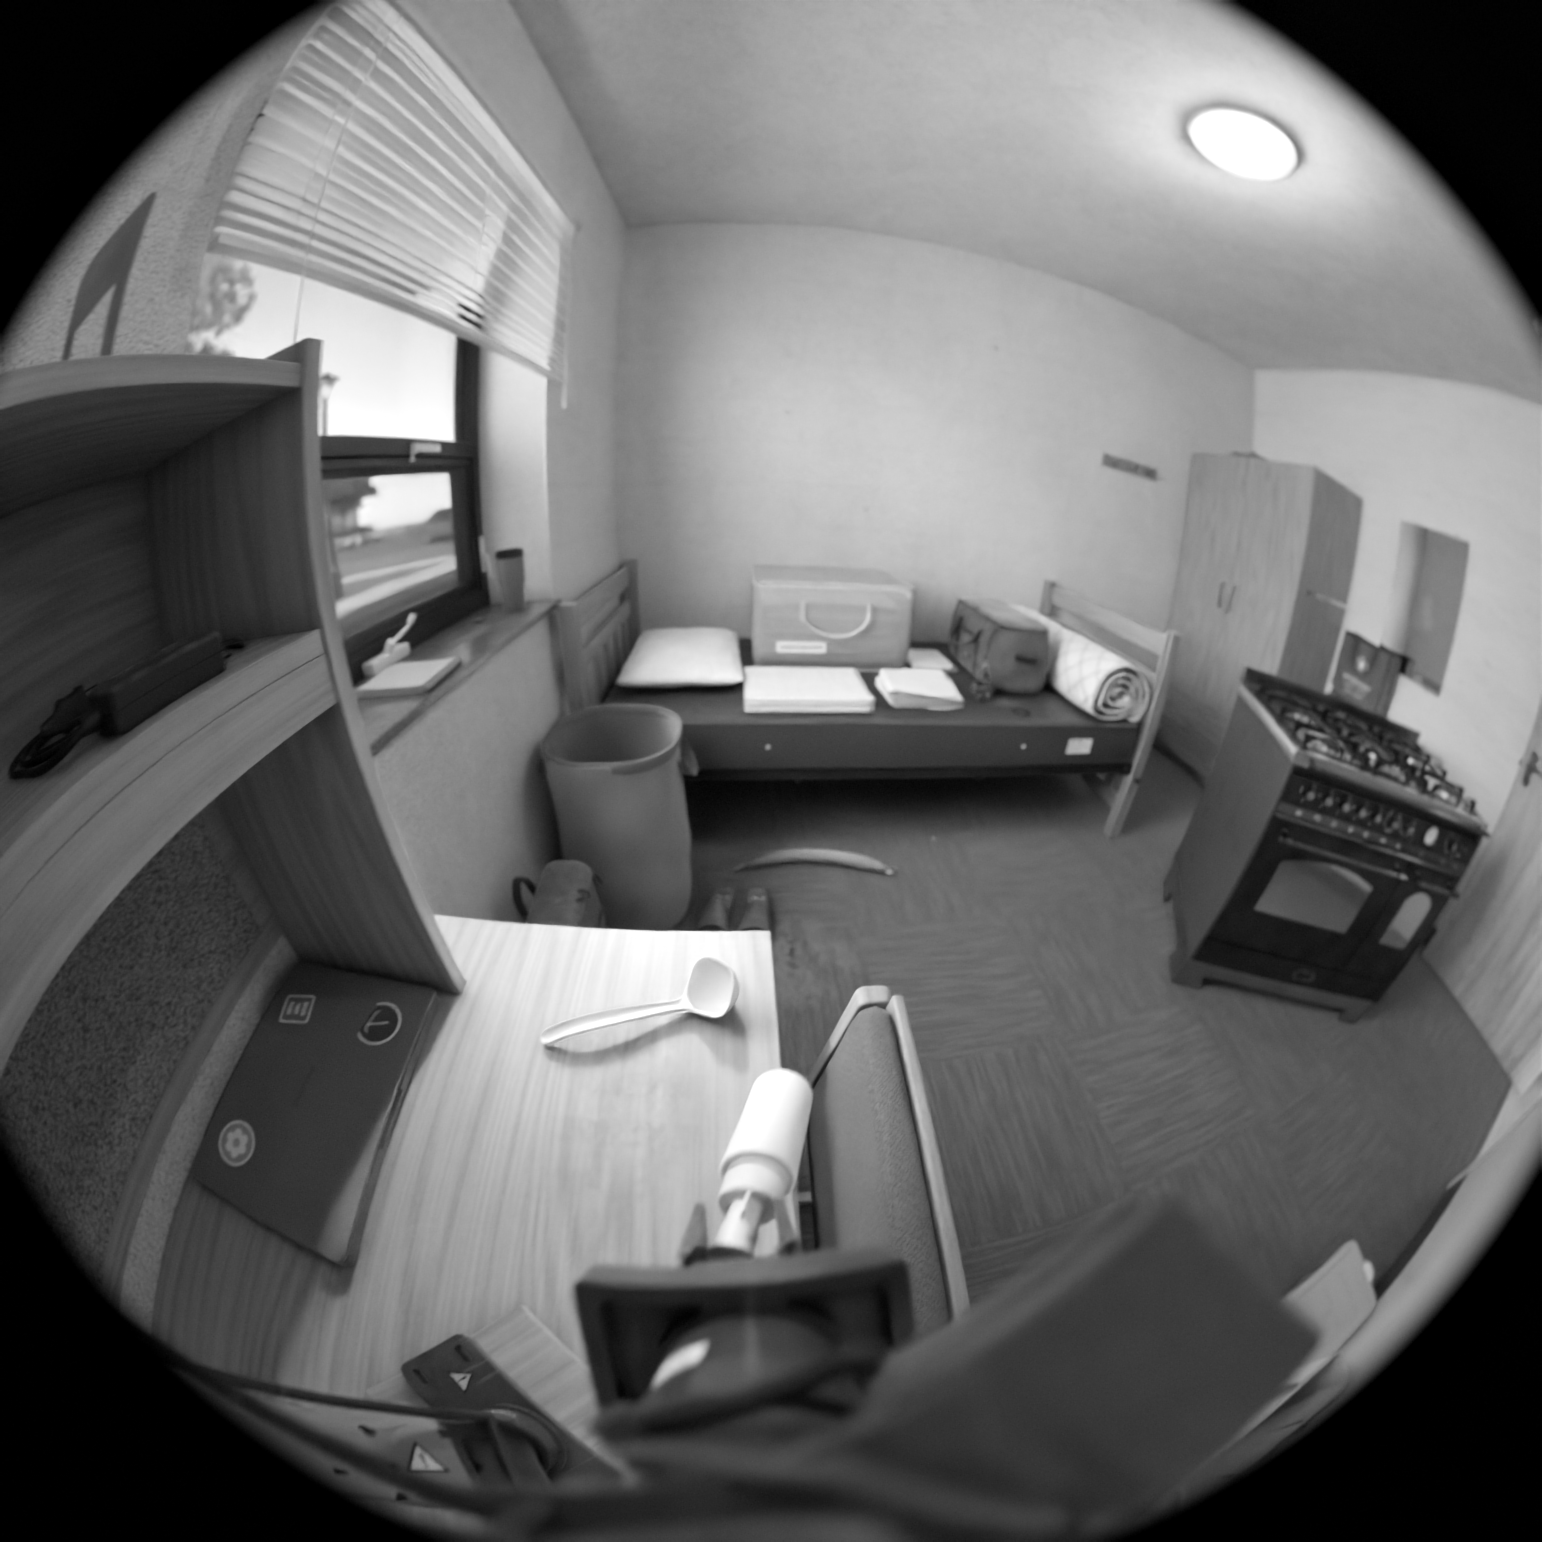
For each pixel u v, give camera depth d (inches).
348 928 16.68
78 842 3.39
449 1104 13.88
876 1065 15.22
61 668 5.42
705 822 81.79
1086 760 71.45
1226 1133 30.63
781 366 78.16
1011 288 70.28
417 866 30.83
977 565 96.61
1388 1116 20.94
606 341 66.83
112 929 6.97
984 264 68.07
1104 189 34.83
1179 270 47.91
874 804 87.70
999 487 89.51
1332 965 36.18
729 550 93.20
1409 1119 18.26
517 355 34.68
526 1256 9.58
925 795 90.52
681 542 91.91
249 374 6.17
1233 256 35.55
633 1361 3.27
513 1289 8.42
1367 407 44.17
